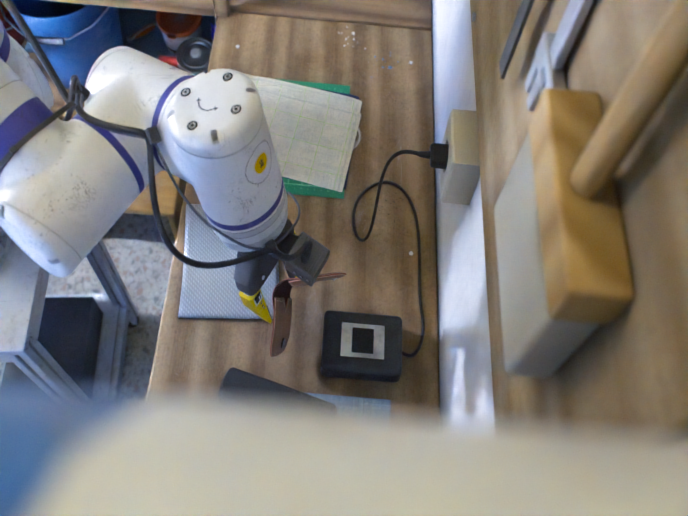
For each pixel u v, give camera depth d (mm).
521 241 445
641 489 79
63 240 613
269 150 659
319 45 1282
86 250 646
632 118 323
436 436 98
